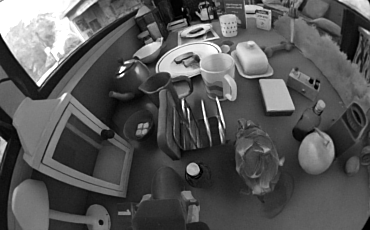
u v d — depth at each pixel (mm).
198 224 57
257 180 139
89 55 353
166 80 327
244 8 449
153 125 295
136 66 370
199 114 311
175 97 310
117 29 504
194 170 140
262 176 135
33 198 76
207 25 642
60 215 121
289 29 360
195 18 1375
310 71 252
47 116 130
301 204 111
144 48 625
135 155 299
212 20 1138
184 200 118
